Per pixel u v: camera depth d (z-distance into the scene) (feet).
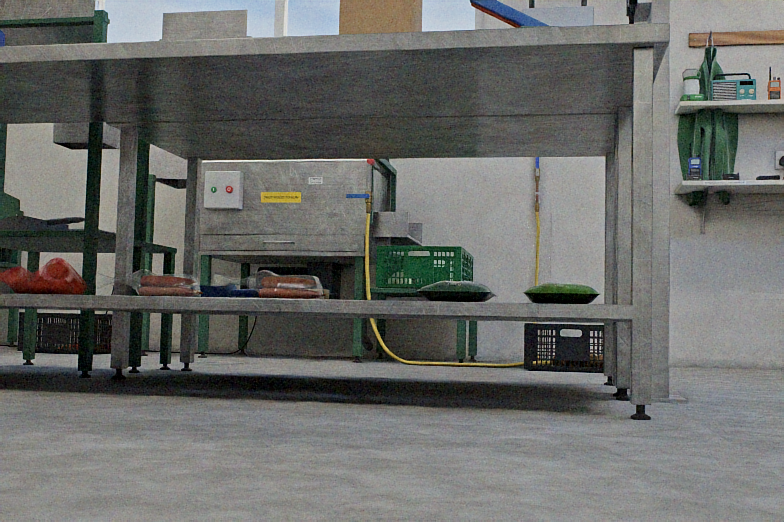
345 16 7.832
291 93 7.539
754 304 15.158
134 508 2.783
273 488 3.173
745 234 15.261
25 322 10.975
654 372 7.613
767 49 15.407
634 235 6.010
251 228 14.311
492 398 7.445
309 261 15.449
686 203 15.468
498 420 5.685
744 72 15.448
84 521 2.588
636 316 5.971
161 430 4.765
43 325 14.669
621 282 7.601
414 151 9.920
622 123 7.691
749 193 15.257
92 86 7.463
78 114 8.500
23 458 3.714
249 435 4.641
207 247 14.420
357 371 11.240
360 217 14.007
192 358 10.483
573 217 15.791
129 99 7.875
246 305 6.457
